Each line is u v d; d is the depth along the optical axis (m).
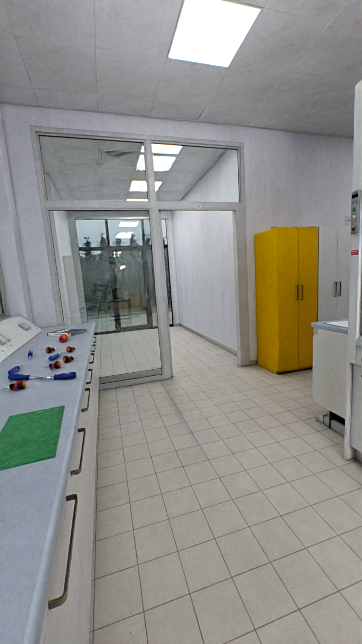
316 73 2.719
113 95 2.849
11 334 2.301
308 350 3.719
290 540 1.388
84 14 1.972
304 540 1.383
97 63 2.420
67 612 0.683
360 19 2.152
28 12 1.929
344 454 1.949
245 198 3.751
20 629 0.367
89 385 2.033
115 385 3.596
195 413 2.771
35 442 0.813
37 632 0.376
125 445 2.301
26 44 2.183
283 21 2.130
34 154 2.995
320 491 1.685
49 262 3.181
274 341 3.664
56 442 0.806
